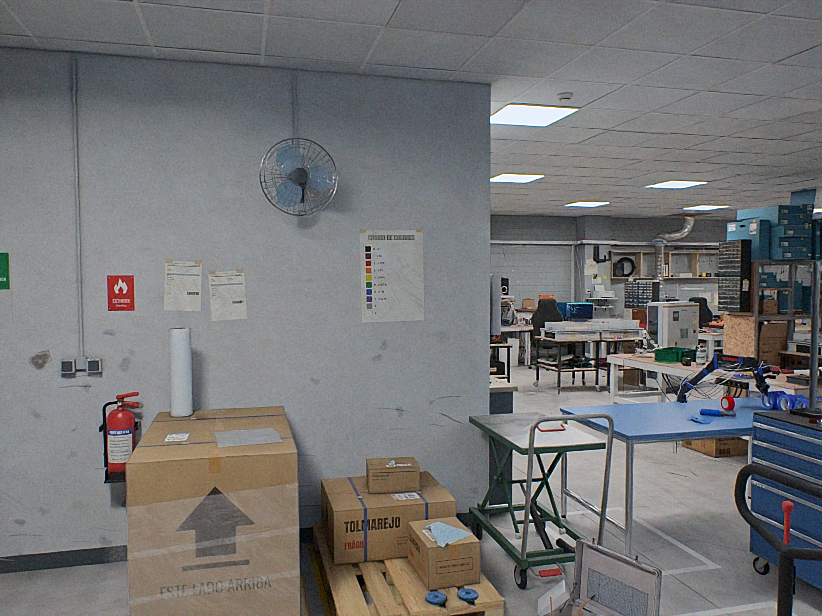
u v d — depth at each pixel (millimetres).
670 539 4217
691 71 4081
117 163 3795
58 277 3747
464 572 3283
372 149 4161
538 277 13450
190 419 3584
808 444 3318
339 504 3614
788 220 7903
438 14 3175
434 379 4338
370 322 4212
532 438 3360
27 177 3683
